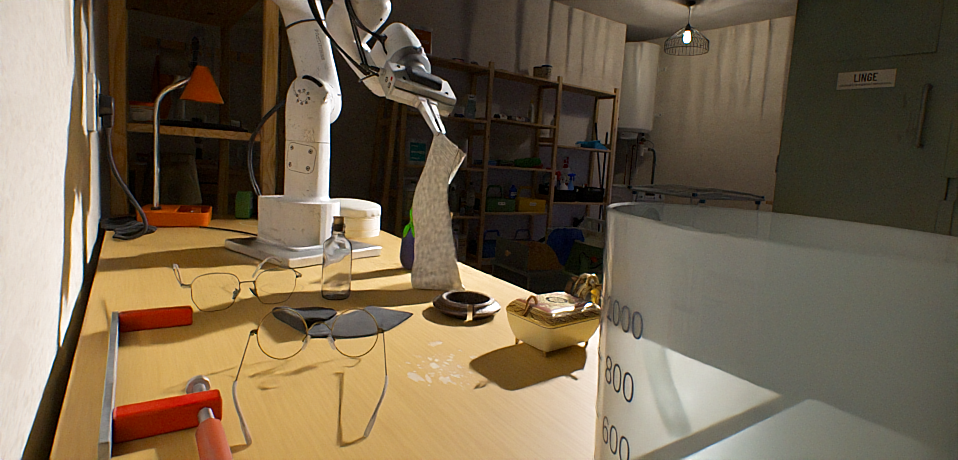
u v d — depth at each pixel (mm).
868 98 1650
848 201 1697
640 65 5964
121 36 1208
